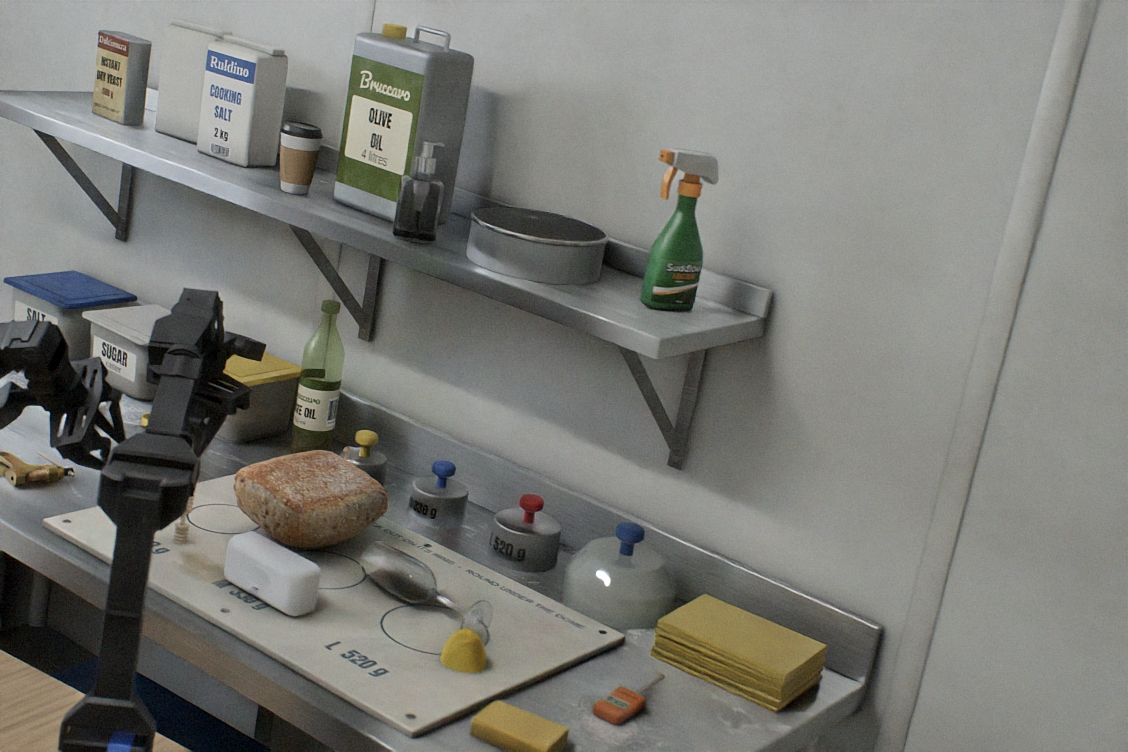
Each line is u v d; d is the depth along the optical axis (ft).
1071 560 7.112
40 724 7.122
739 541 8.102
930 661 7.564
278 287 9.832
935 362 7.375
